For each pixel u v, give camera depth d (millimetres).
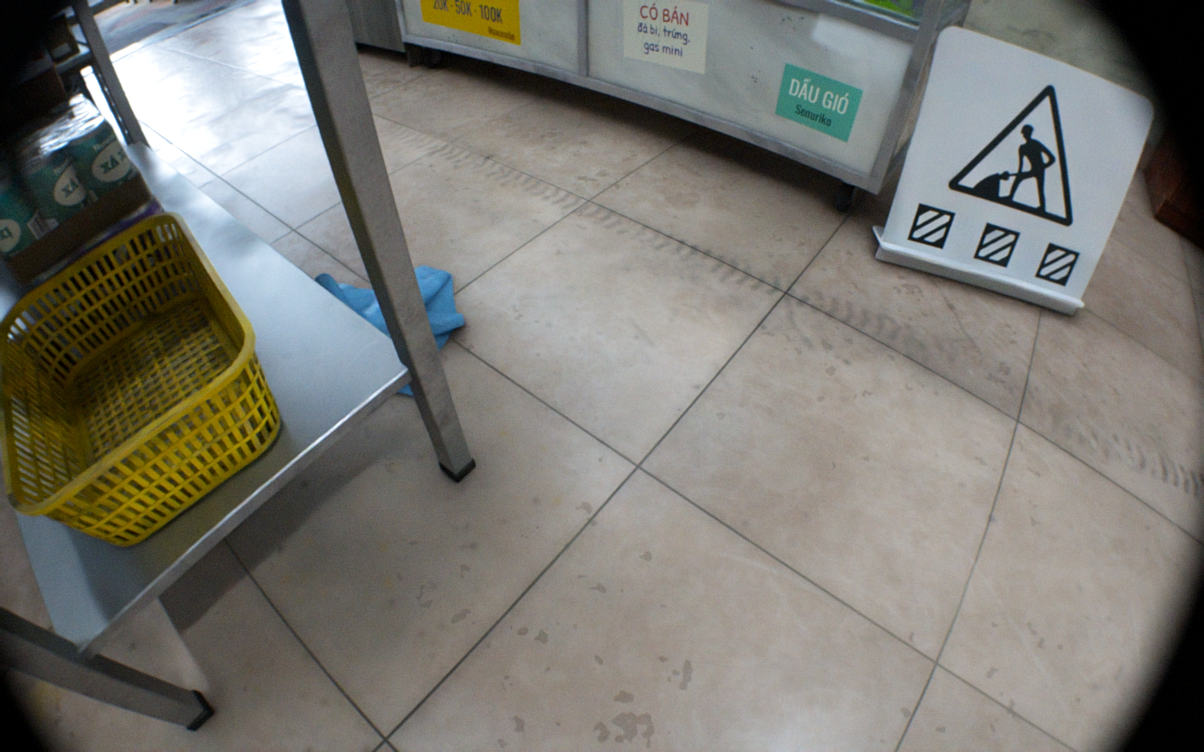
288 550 665
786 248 1037
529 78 1576
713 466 741
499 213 1112
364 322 607
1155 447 732
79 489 341
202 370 561
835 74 902
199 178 1289
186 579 632
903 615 603
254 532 679
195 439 418
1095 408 788
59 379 533
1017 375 836
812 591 629
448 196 1158
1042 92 749
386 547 671
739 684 566
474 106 1453
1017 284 918
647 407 804
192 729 508
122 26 3034
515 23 1292
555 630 609
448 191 1171
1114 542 634
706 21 992
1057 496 689
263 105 1573
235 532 678
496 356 868
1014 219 885
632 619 616
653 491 719
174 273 614
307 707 546
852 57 861
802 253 1028
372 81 1624
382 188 407
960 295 961
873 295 956
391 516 698
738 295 952
